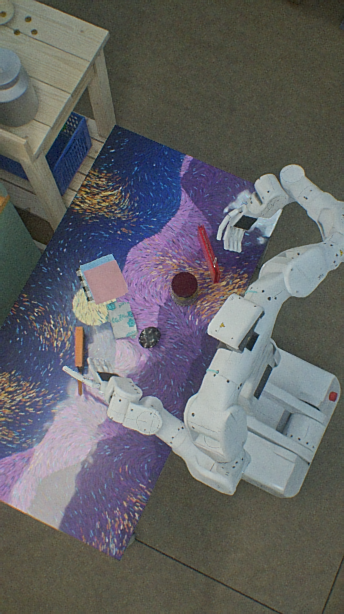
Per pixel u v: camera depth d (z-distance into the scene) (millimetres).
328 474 2978
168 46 3615
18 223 2584
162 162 2584
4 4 2649
